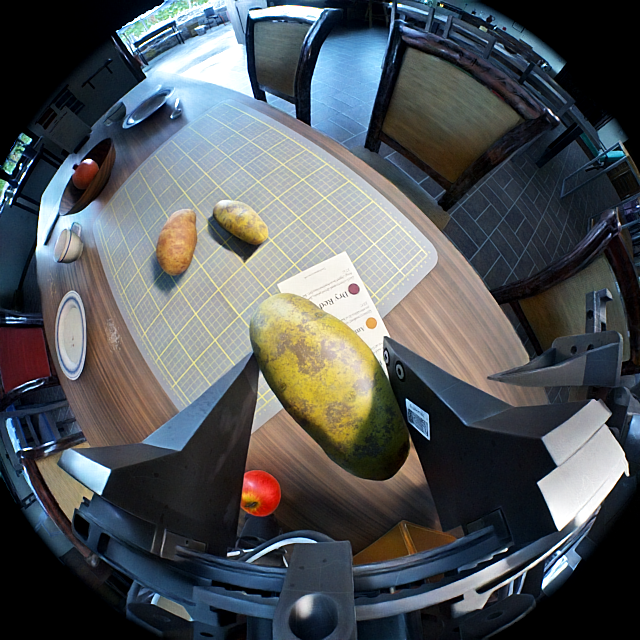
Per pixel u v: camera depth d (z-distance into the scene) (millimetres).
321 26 218
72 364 272
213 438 56
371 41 1230
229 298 284
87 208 307
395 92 359
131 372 283
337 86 1145
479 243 1058
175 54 1348
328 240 286
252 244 287
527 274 1046
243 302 283
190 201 293
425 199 582
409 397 71
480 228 1064
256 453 275
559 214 1071
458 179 455
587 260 222
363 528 265
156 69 1317
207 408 59
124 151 315
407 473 271
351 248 285
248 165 295
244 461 71
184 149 302
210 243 288
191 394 277
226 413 66
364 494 270
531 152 1110
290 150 296
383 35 1256
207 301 284
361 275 283
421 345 281
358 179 291
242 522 268
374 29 1279
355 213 288
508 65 1119
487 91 208
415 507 266
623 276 152
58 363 287
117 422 279
